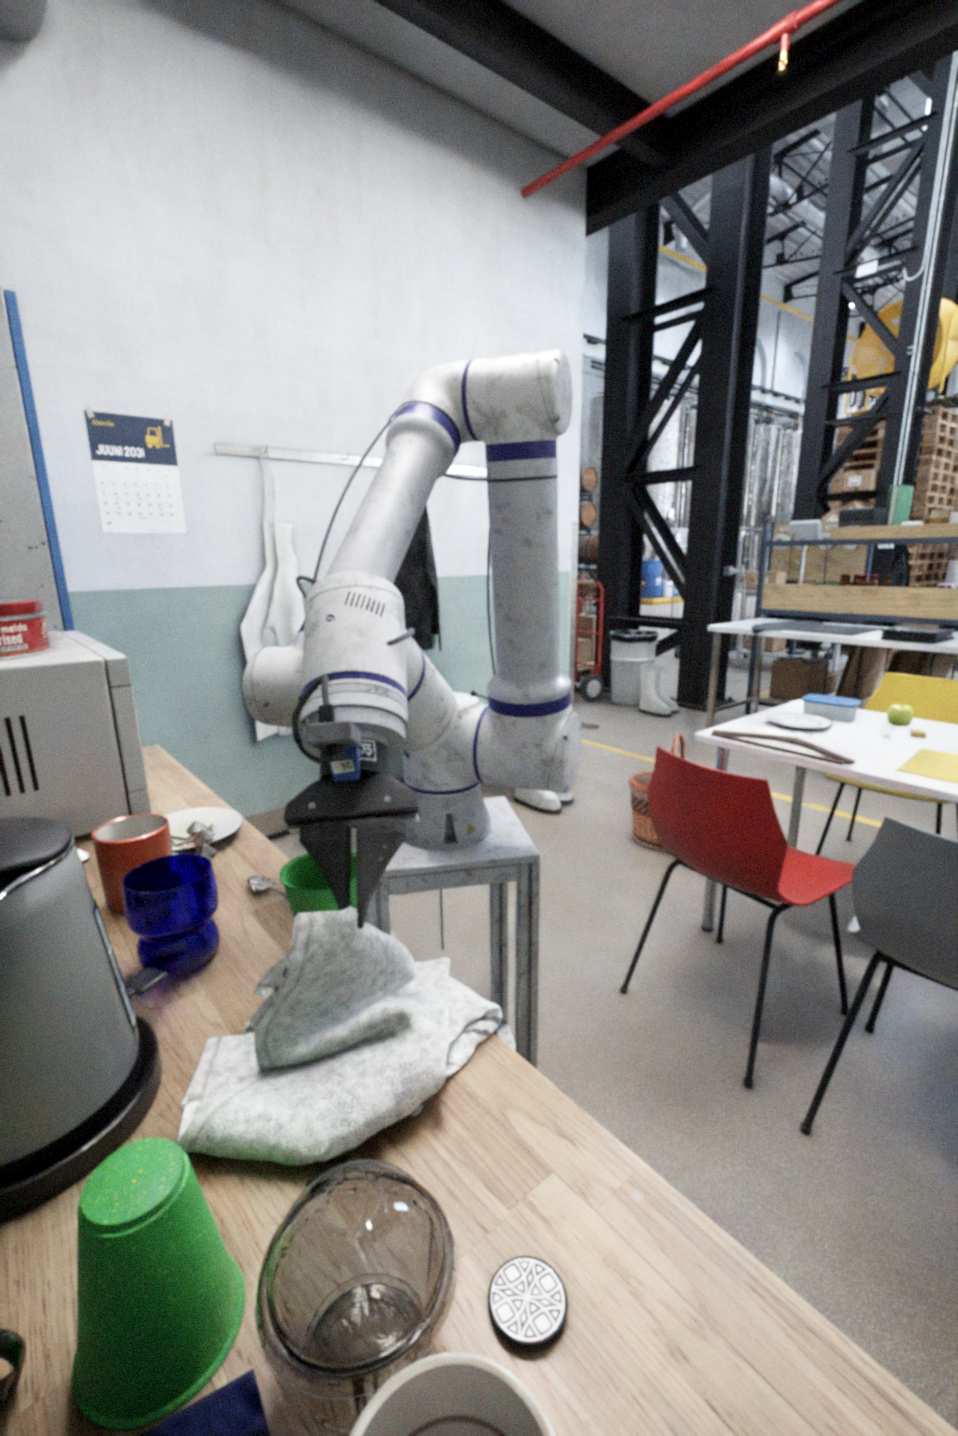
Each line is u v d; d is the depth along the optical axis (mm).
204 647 2684
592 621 6900
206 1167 437
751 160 4646
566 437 3758
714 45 2642
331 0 2404
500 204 3180
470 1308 354
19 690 852
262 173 2485
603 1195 415
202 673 2699
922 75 6516
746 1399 314
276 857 886
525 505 1011
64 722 892
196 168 2345
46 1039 415
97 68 2117
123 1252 298
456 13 2351
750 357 4935
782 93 2761
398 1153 446
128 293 2286
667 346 22074
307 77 2521
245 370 2580
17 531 1237
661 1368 327
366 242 2793
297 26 2465
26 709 861
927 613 4152
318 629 594
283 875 624
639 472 5874
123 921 735
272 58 2432
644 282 5509
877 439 8451
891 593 4292
